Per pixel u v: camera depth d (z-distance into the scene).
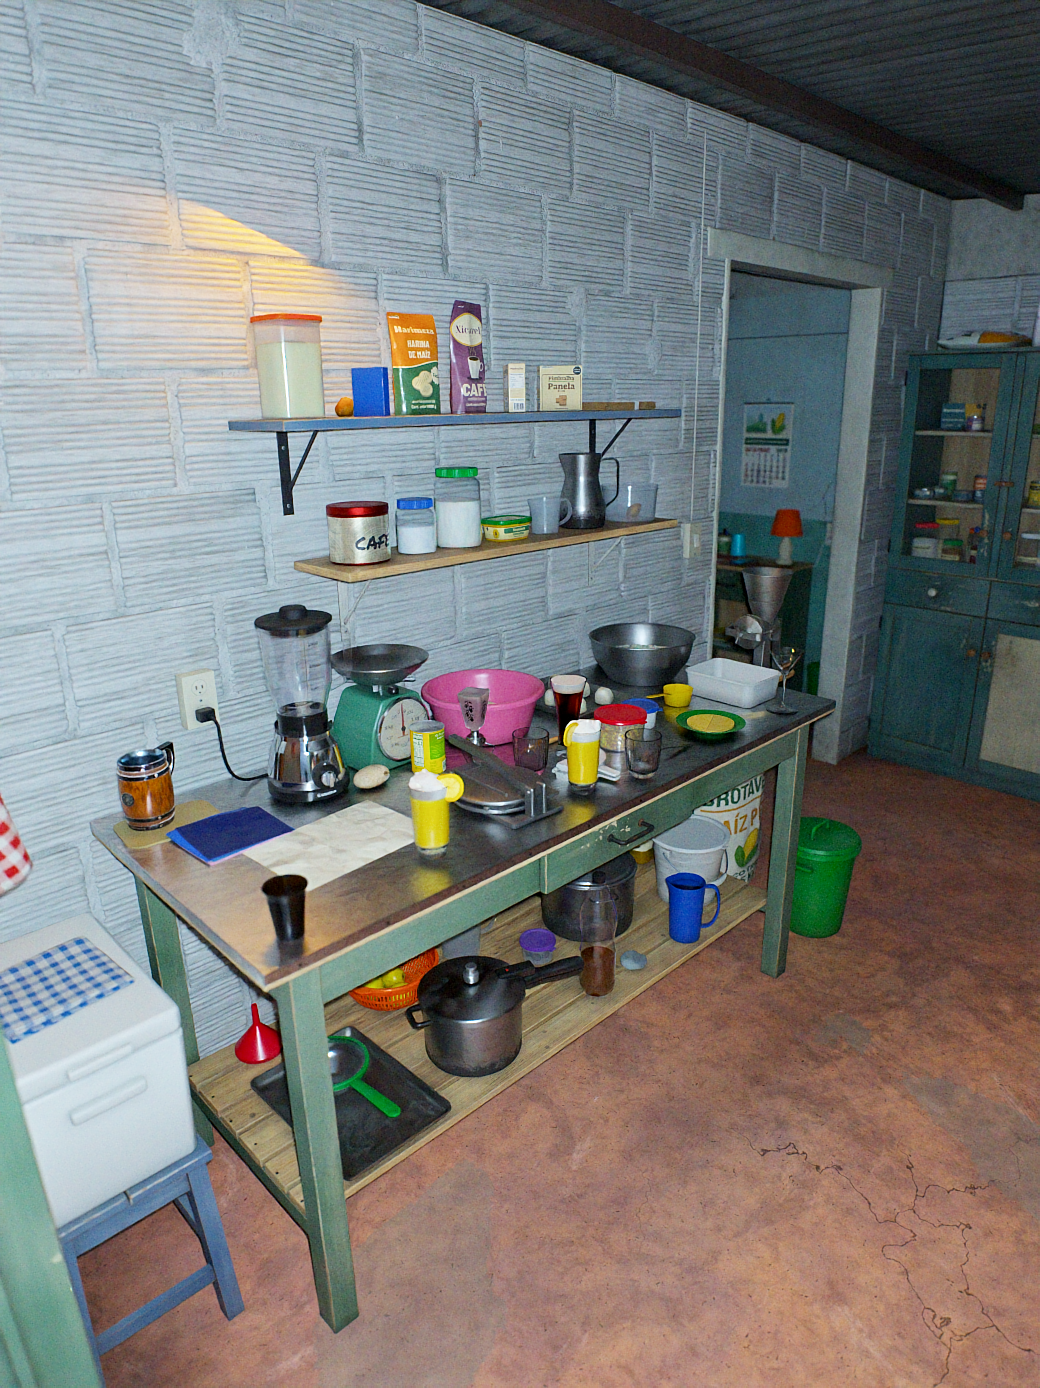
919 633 3.892
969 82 2.263
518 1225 1.830
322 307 1.864
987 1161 1.953
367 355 1.965
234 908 1.442
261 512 1.872
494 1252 1.770
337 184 1.825
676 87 2.464
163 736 1.826
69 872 1.746
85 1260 1.750
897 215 3.474
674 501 2.850
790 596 4.567
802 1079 2.217
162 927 1.830
